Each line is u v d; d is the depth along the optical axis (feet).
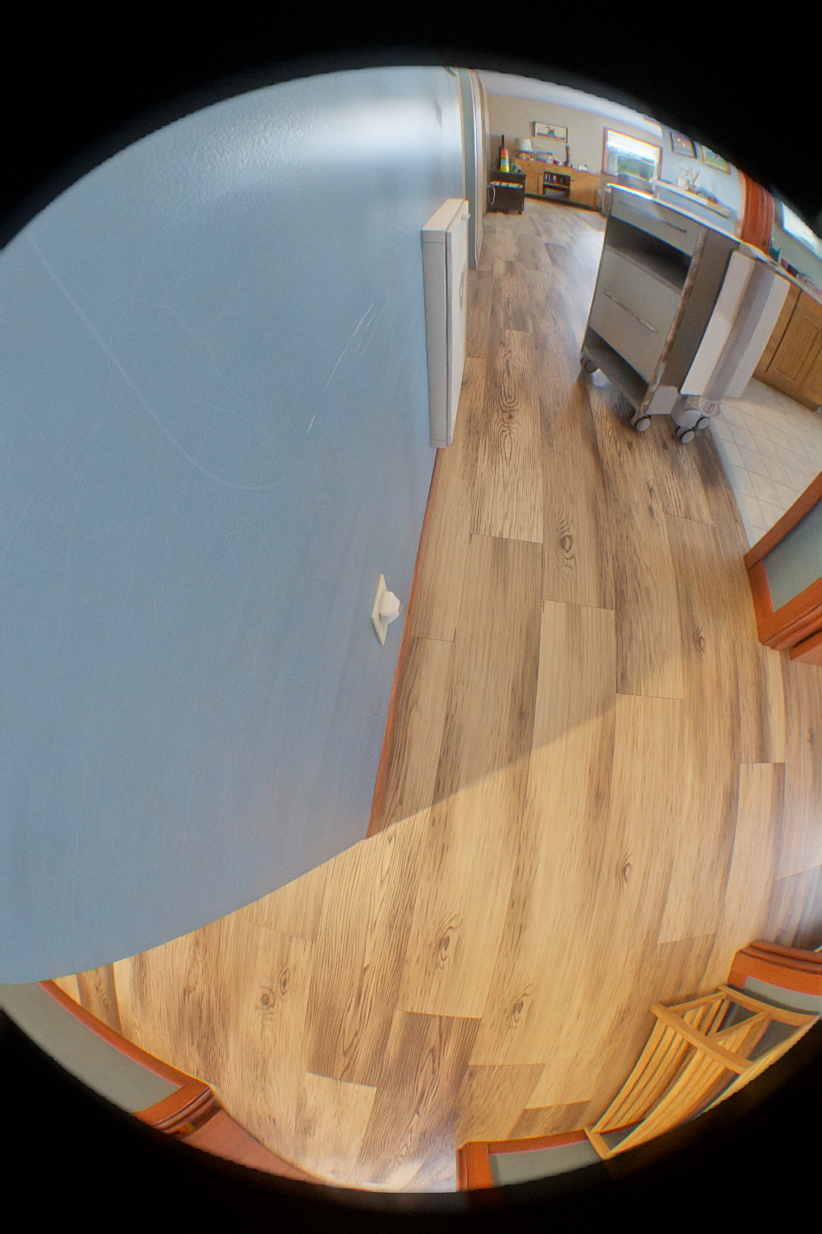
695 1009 1.683
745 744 2.748
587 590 3.364
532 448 4.006
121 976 2.134
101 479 0.354
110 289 0.246
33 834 0.265
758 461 3.980
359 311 1.031
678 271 2.589
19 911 0.202
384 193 0.884
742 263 1.525
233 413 0.589
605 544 3.529
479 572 3.474
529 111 5.722
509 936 2.388
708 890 2.318
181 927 0.534
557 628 3.252
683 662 3.072
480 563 3.506
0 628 0.244
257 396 0.646
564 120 5.747
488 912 2.475
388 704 2.782
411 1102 1.718
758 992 1.387
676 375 3.277
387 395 1.571
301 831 1.214
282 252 0.541
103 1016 1.834
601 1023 1.960
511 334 4.976
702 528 3.572
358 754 1.991
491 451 4.003
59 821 0.311
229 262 0.420
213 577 0.636
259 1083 1.753
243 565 0.730
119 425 0.357
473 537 3.608
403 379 1.814
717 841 2.473
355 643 1.677
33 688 0.292
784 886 2.151
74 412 0.282
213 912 0.655
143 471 0.422
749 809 2.527
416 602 3.394
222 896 0.699
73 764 0.348
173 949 2.332
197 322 0.421
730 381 2.907
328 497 1.125
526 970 2.261
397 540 2.316
